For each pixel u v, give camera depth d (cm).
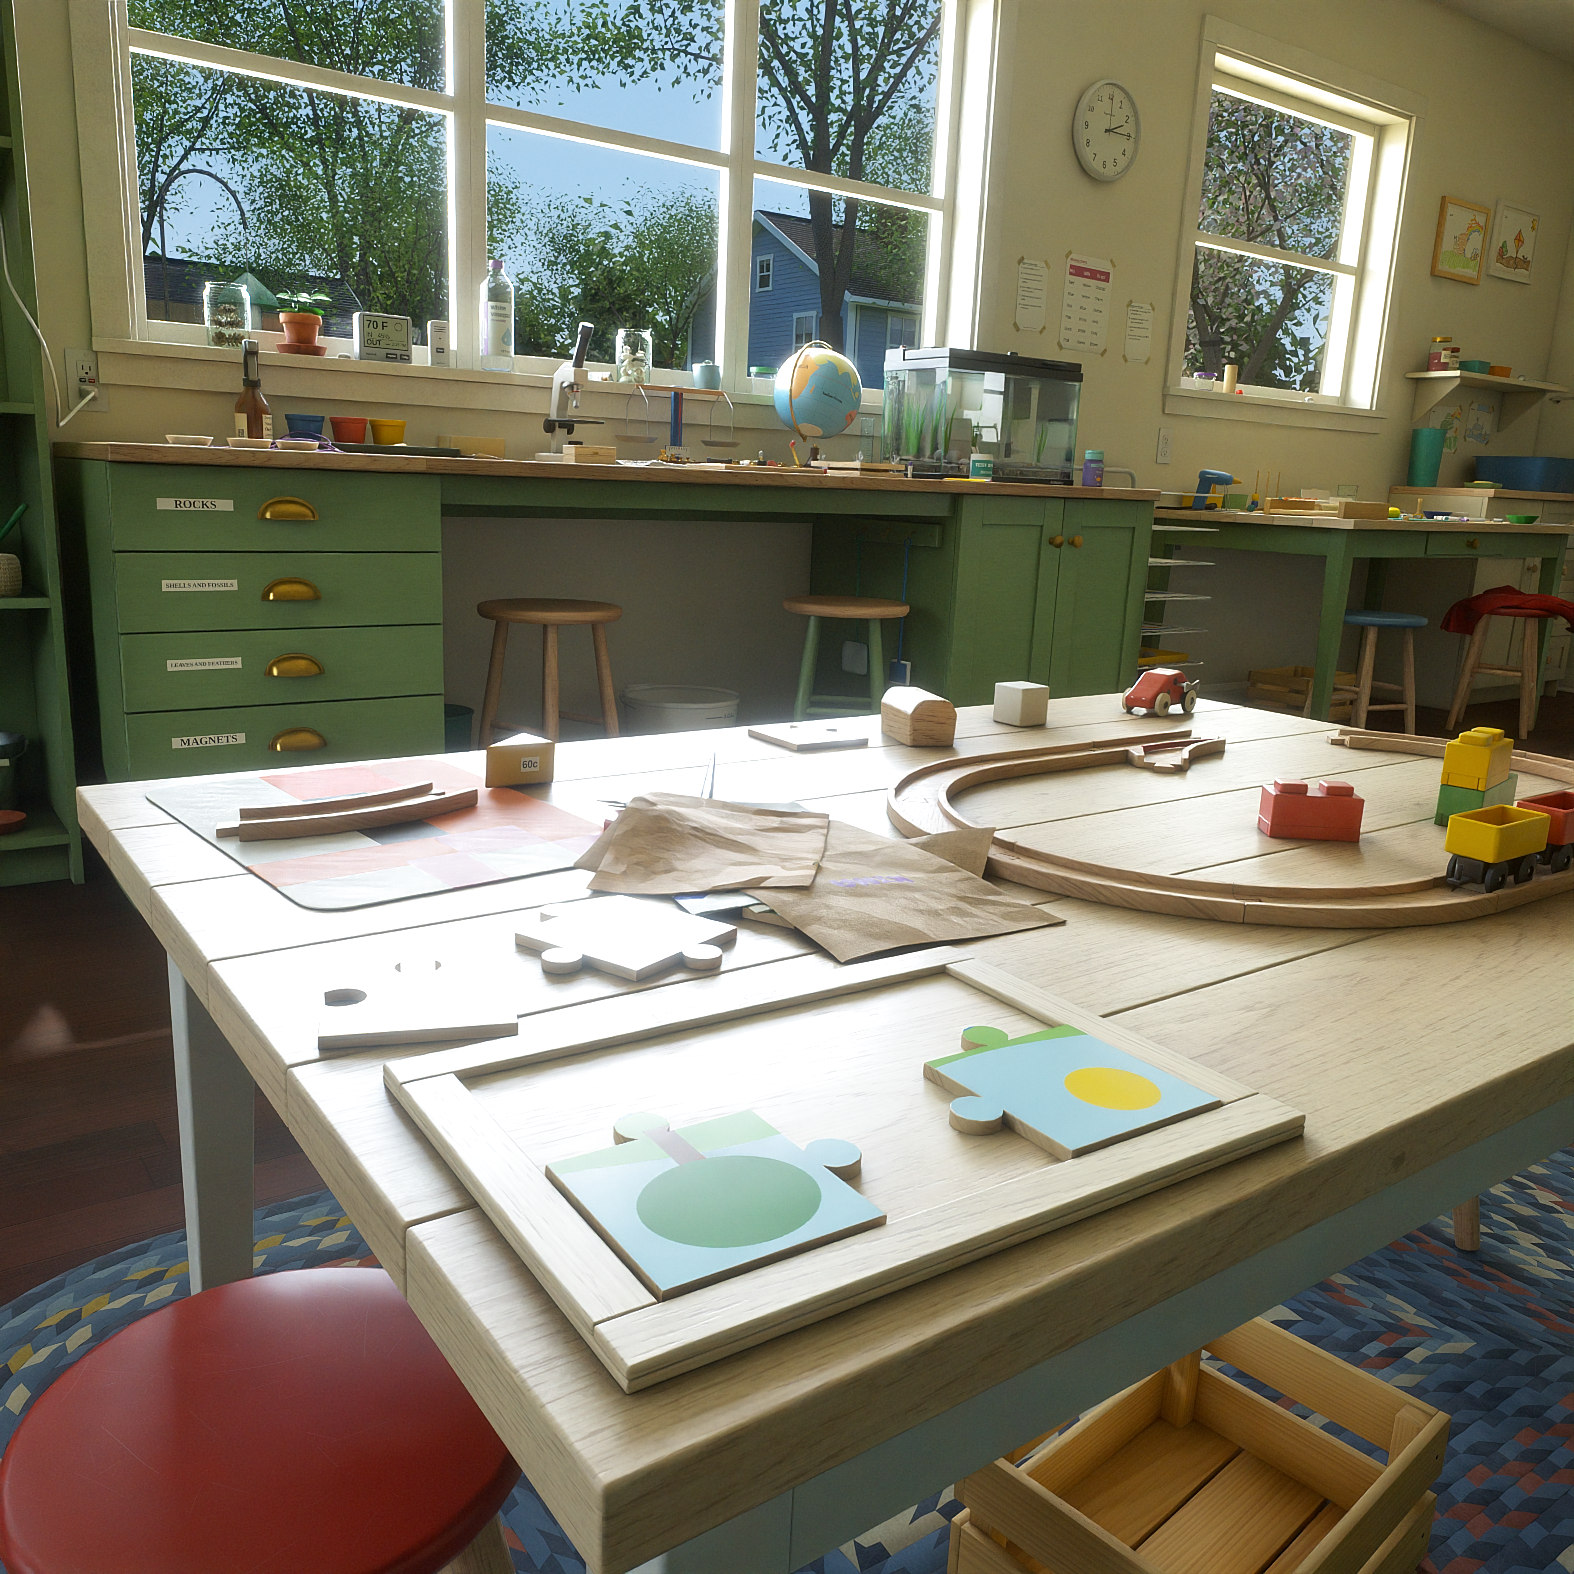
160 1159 149.5
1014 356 349.8
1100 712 144.2
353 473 232.7
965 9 374.5
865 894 73.5
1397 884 79.4
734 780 104.6
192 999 92.8
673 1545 32.8
